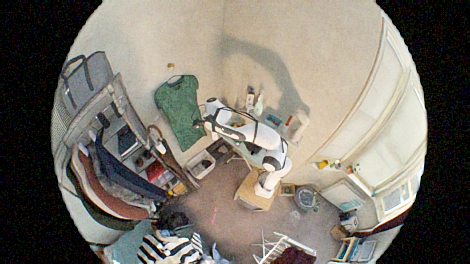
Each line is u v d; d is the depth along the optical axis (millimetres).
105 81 199
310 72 624
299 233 1129
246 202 1436
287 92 862
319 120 772
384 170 459
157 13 310
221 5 594
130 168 502
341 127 636
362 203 736
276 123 1041
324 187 1488
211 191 1634
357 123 601
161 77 739
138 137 465
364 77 320
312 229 1133
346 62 377
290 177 1527
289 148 1190
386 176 413
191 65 904
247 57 913
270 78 897
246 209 1476
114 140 432
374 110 436
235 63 1049
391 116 296
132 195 450
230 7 605
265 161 531
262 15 539
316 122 802
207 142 1909
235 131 536
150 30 385
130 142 486
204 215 1344
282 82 841
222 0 546
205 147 1944
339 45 344
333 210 1301
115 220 257
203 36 770
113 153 359
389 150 385
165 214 1144
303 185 1758
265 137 513
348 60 357
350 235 662
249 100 1073
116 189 322
